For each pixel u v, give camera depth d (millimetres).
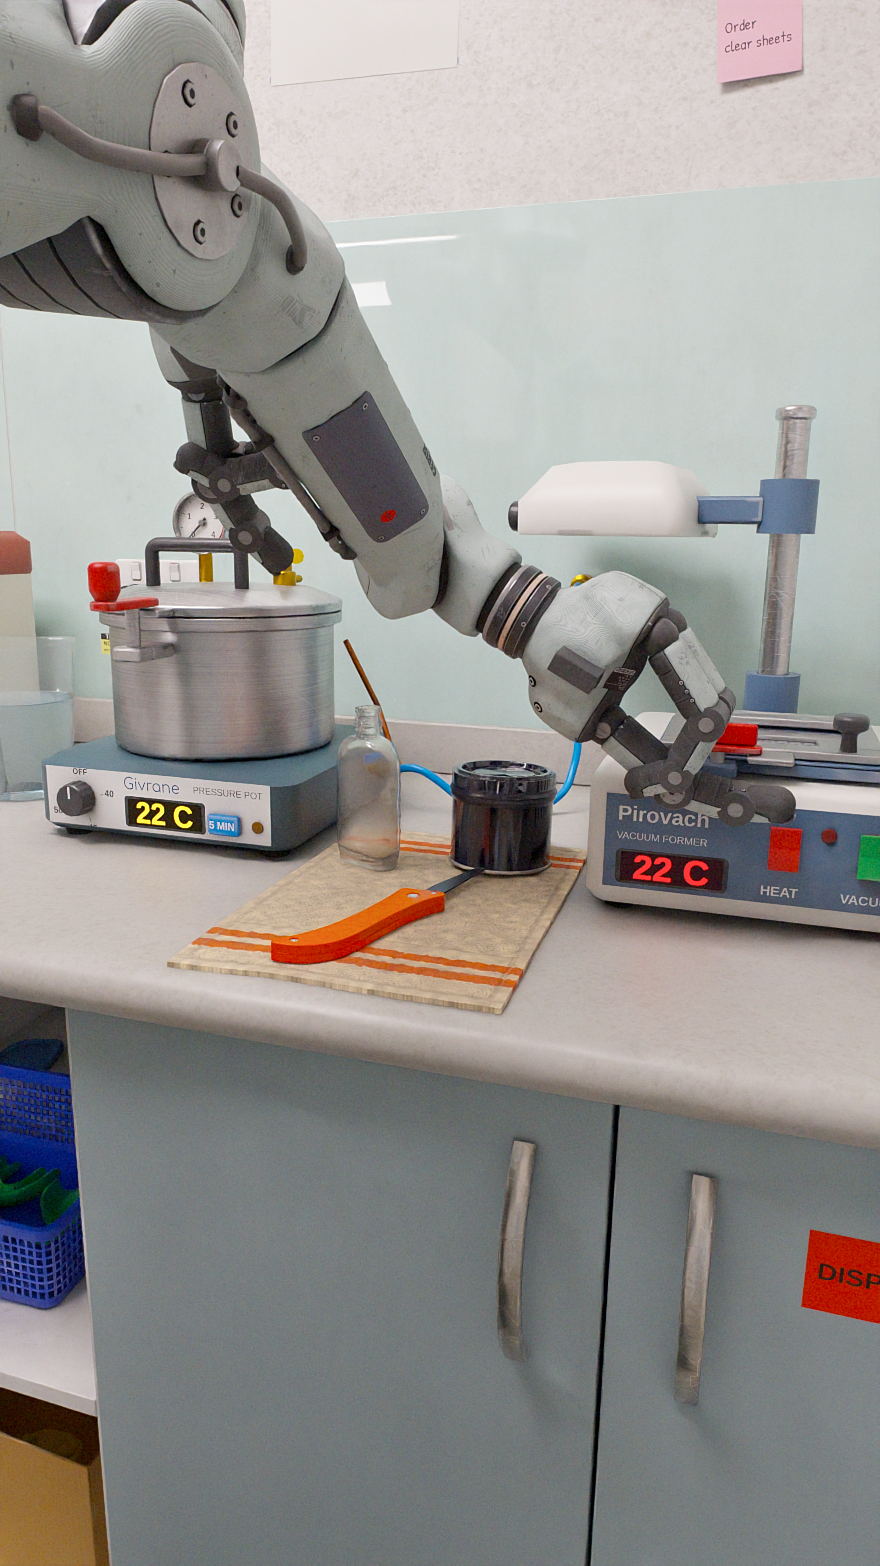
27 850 880
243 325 419
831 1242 552
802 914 706
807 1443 583
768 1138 551
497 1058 566
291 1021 603
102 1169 702
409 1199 630
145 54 310
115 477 1245
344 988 618
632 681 677
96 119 300
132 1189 698
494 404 1089
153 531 1246
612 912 754
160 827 878
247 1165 663
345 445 523
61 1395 793
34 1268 920
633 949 687
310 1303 672
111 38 302
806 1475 588
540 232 1038
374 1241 645
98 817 896
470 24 1021
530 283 1052
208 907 752
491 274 1061
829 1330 564
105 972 646
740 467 1029
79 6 303
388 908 706
